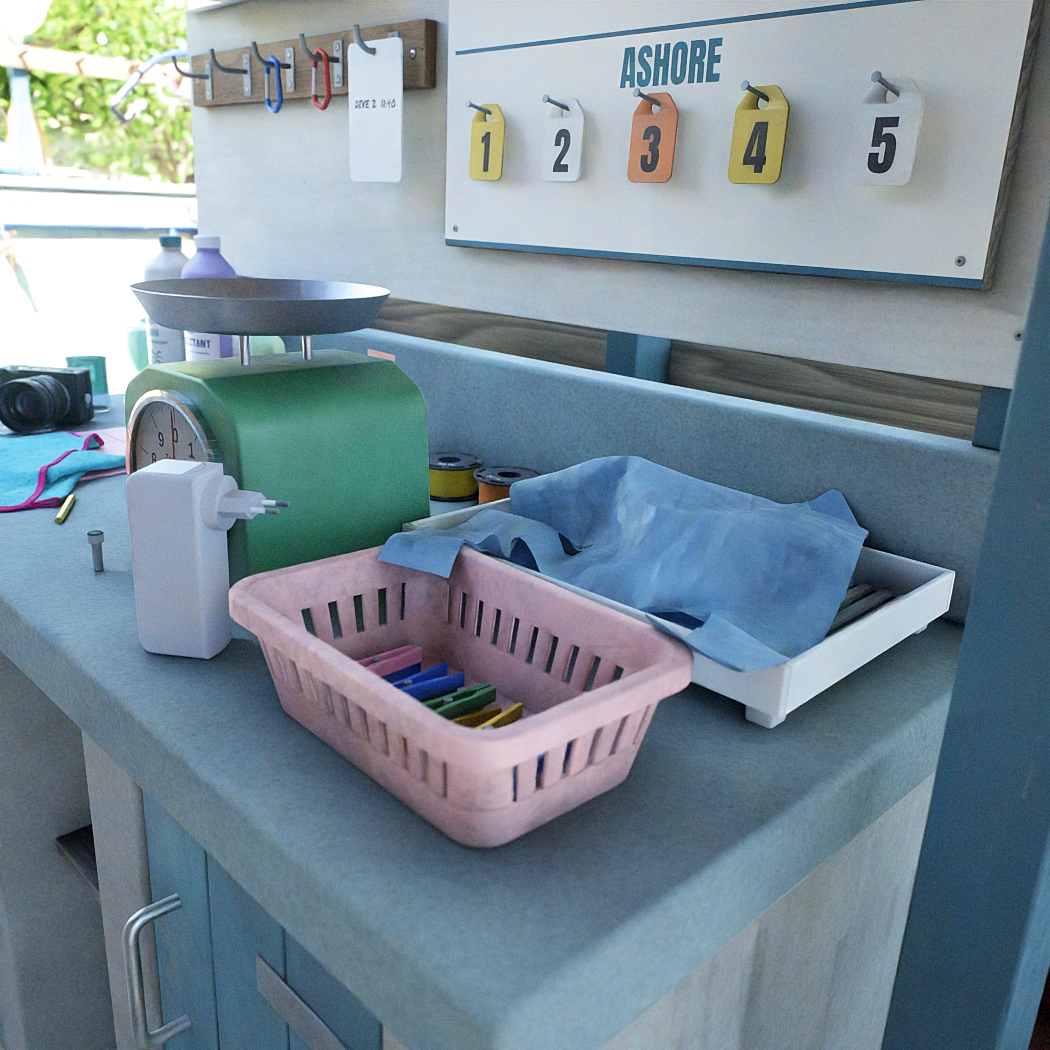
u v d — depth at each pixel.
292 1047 0.607
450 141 1.081
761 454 0.881
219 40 1.412
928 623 0.784
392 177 1.121
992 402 0.751
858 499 0.822
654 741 0.590
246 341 0.771
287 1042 0.613
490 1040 0.385
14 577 0.797
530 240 1.023
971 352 0.743
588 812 0.517
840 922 0.676
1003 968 0.506
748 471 0.895
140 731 0.597
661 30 0.862
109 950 0.836
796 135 0.791
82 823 1.133
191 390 0.721
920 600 0.715
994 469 0.738
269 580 0.604
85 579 0.799
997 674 0.479
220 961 0.667
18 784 1.068
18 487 1.009
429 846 0.484
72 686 0.676
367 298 0.734
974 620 0.482
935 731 0.653
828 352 0.827
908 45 0.716
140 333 3.510
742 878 0.498
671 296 0.931
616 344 1.196
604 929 0.433
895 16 0.719
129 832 0.740
